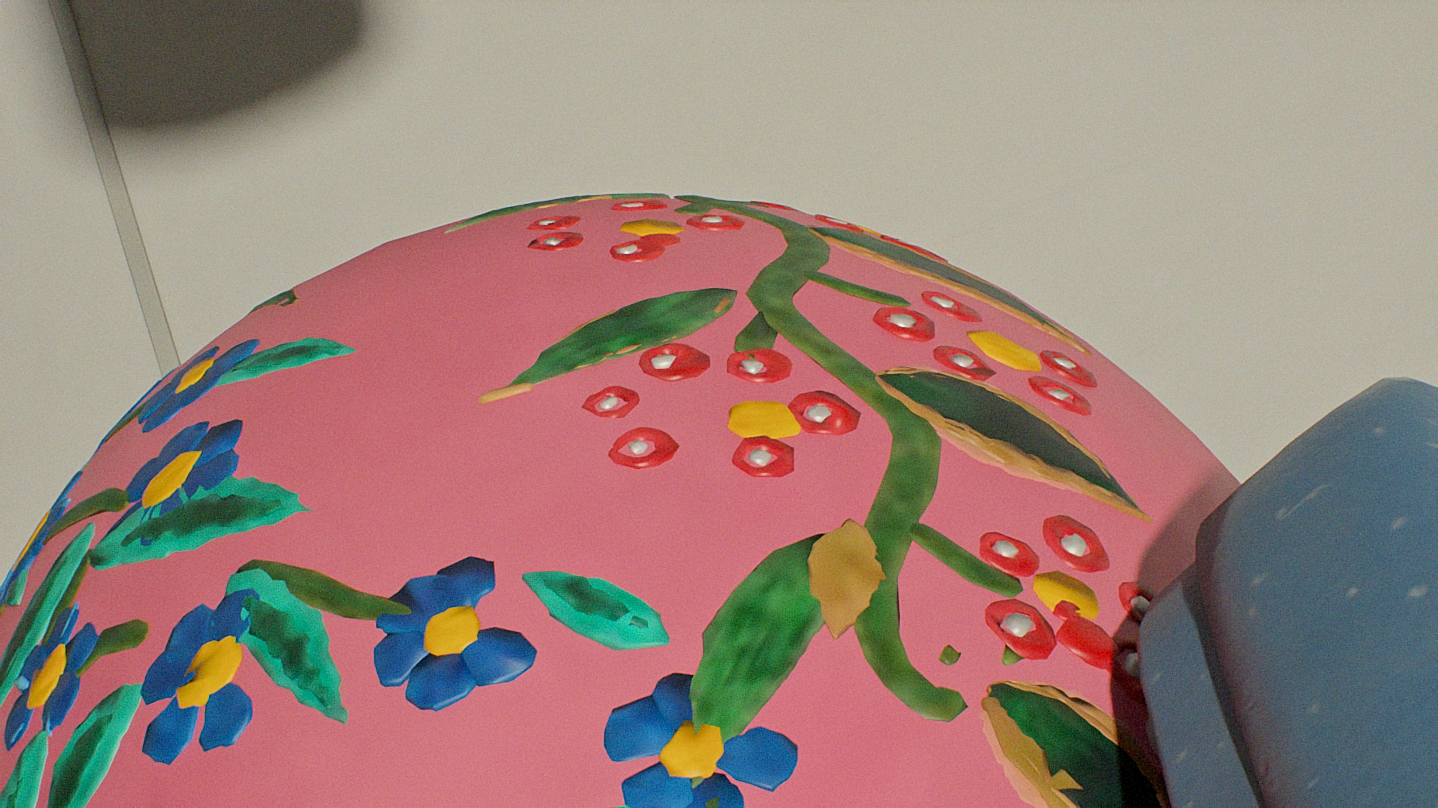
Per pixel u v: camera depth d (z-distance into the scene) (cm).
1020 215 34.2
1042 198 34.2
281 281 36.7
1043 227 34.1
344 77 37.3
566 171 36.0
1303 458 10.0
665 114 35.9
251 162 37.3
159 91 38.0
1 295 37.8
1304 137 33.5
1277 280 33.2
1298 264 33.1
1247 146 33.7
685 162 35.6
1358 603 9.3
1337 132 33.4
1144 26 34.5
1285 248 33.2
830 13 35.6
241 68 37.8
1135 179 34.0
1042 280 33.9
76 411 37.0
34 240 37.9
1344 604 9.3
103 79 38.3
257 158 37.3
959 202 34.5
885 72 35.2
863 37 35.4
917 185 34.7
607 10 36.5
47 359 37.4
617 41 36.3
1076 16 34.7
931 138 34.8
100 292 37.4
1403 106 33.3
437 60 37.0
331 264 36.6
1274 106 33.7
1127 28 34.5
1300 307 33.0
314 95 37.3
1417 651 9.0
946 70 35.0
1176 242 33.6
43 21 38.8
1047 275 33.9
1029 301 33.9
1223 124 33.8
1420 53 33.4
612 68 36.3
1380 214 33.0
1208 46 34.2
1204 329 33.2
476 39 36.9
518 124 36.4
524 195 36.1
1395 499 9.6
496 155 36.4
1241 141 33.7
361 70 37.3
